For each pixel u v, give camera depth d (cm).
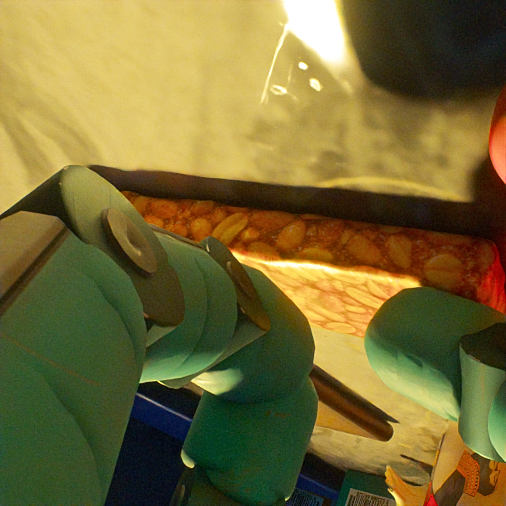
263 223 14.7
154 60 11.7
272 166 13.4
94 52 12.2
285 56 10.1
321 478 57.9
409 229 13.1
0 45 13.4
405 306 11.4
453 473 17.4
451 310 10.8
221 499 10.0
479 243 12.2
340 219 13.9
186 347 7.1
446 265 12.3
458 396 10.2
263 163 13.5
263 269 15.0
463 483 16.8
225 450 10.2
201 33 10.5
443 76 9.2
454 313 10.7
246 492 10.0
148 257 5.9
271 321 9.6
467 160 10.7
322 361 26.0
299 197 14.2
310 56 9.9
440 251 12.4
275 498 10.4
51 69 13.5
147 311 5.3
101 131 15.2
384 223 13.7
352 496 51.8
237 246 14.8
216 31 10.3
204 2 9.8
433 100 9.7
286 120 11.7
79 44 12.2
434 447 32.5
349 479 53.2
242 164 13.9
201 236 15.4
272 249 14.3
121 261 5.4
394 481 38.1
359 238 13.4
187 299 6.8
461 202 11.9
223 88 11.6
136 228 6.1
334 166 12.5
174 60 11.4
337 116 11.0
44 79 14.0
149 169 16.0
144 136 14.5
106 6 10.8
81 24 11.6
